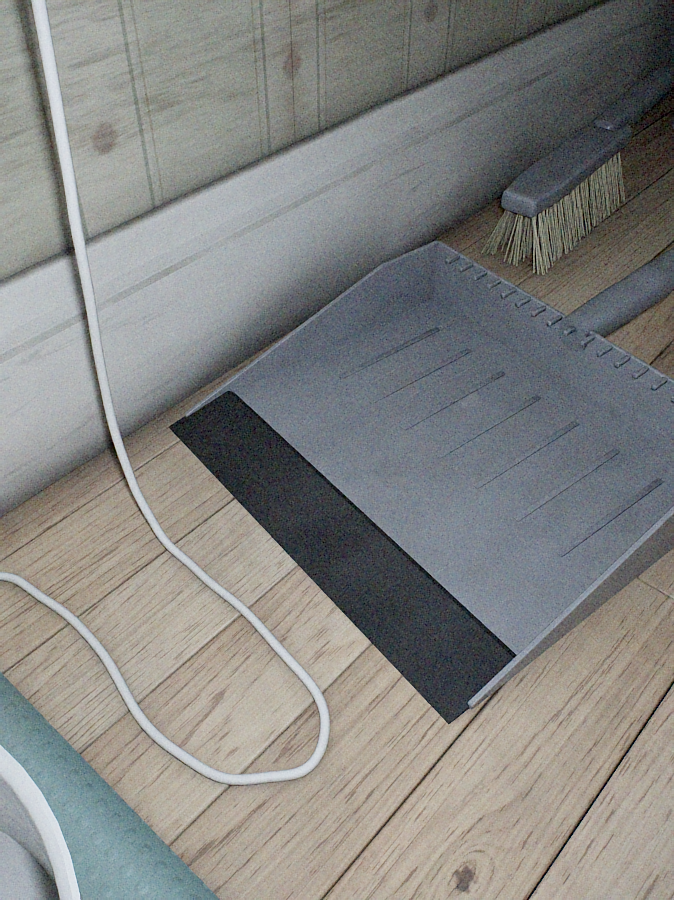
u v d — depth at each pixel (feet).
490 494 1.471
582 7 2.225
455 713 1.179
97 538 1.417
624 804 1.091
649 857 1.042
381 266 1.745
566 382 1.687
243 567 1.374
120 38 1.241
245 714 1.185
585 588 1.324
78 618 1.302
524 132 2.215
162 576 1.361
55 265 1.321
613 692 1.207
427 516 1.433
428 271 1.851
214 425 1.603
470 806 1.089
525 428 1.597
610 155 2.097
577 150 2.043
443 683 1.210
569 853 1.047
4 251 1.263
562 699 1.199
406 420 1.612
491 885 1.019
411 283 1.837
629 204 2.260
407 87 1.819
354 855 1.046
